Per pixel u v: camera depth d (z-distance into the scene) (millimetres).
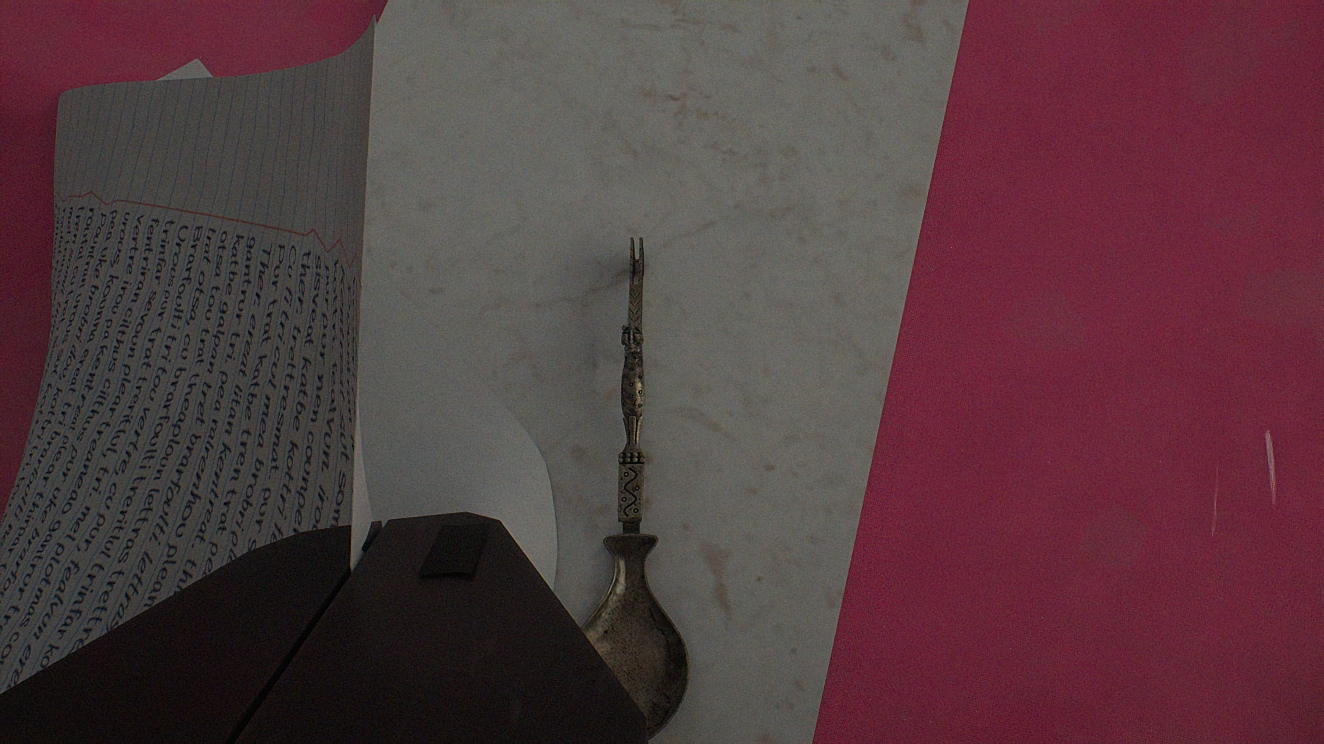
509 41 407
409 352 357
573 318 366
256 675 101
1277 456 365
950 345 374
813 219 385
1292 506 358
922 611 338
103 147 293
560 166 388
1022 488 355
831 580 337
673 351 363
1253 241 396
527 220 379
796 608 333
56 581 235
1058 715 329
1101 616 341
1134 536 351
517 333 363
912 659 333
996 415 365
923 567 344
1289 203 403
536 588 116
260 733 91
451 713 92
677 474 347
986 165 402
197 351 233
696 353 363
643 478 337
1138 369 374
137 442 240
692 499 344
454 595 116
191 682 101
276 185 216
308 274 194
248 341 215
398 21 408
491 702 93
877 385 363
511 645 103
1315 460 365
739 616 331
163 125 271
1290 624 343
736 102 403
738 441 352
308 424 185
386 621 111
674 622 329
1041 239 392
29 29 390
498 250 374
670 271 374
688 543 339
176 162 262
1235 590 346
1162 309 383
